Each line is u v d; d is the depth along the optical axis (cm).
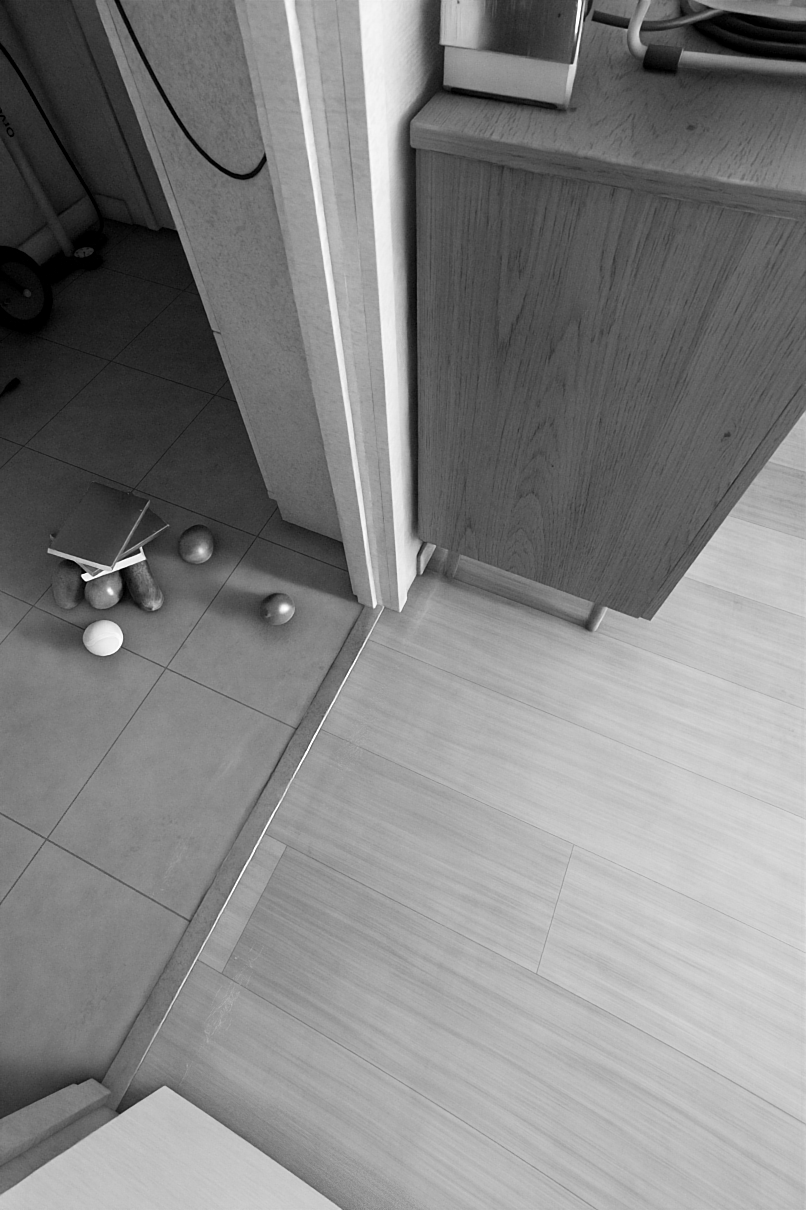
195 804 99.7
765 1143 77.3
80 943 90.0
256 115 60.1
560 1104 79.3
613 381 63.7
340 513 95.9
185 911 91.7
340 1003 85.3
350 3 40.7
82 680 111.5
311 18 42.4
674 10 60.1
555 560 94.0
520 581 120.0
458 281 61.9
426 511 98.3
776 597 116.6
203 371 154.2
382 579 108.5
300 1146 78.0
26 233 173.9
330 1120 79.1
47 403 149.7
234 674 111.4
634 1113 78.7
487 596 118.4
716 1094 79.6
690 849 94.2
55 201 178.5
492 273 59.6
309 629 115.7
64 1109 72.5
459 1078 80.8
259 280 77.3
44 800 100.7
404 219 59.3
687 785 99.1
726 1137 77.6
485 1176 76.2
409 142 54.7
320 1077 81.2
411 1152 77.4
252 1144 78.2
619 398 65.0
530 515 87.7
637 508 77.3
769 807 97.1
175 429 143.9
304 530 127.7
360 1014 84.6
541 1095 79.7
